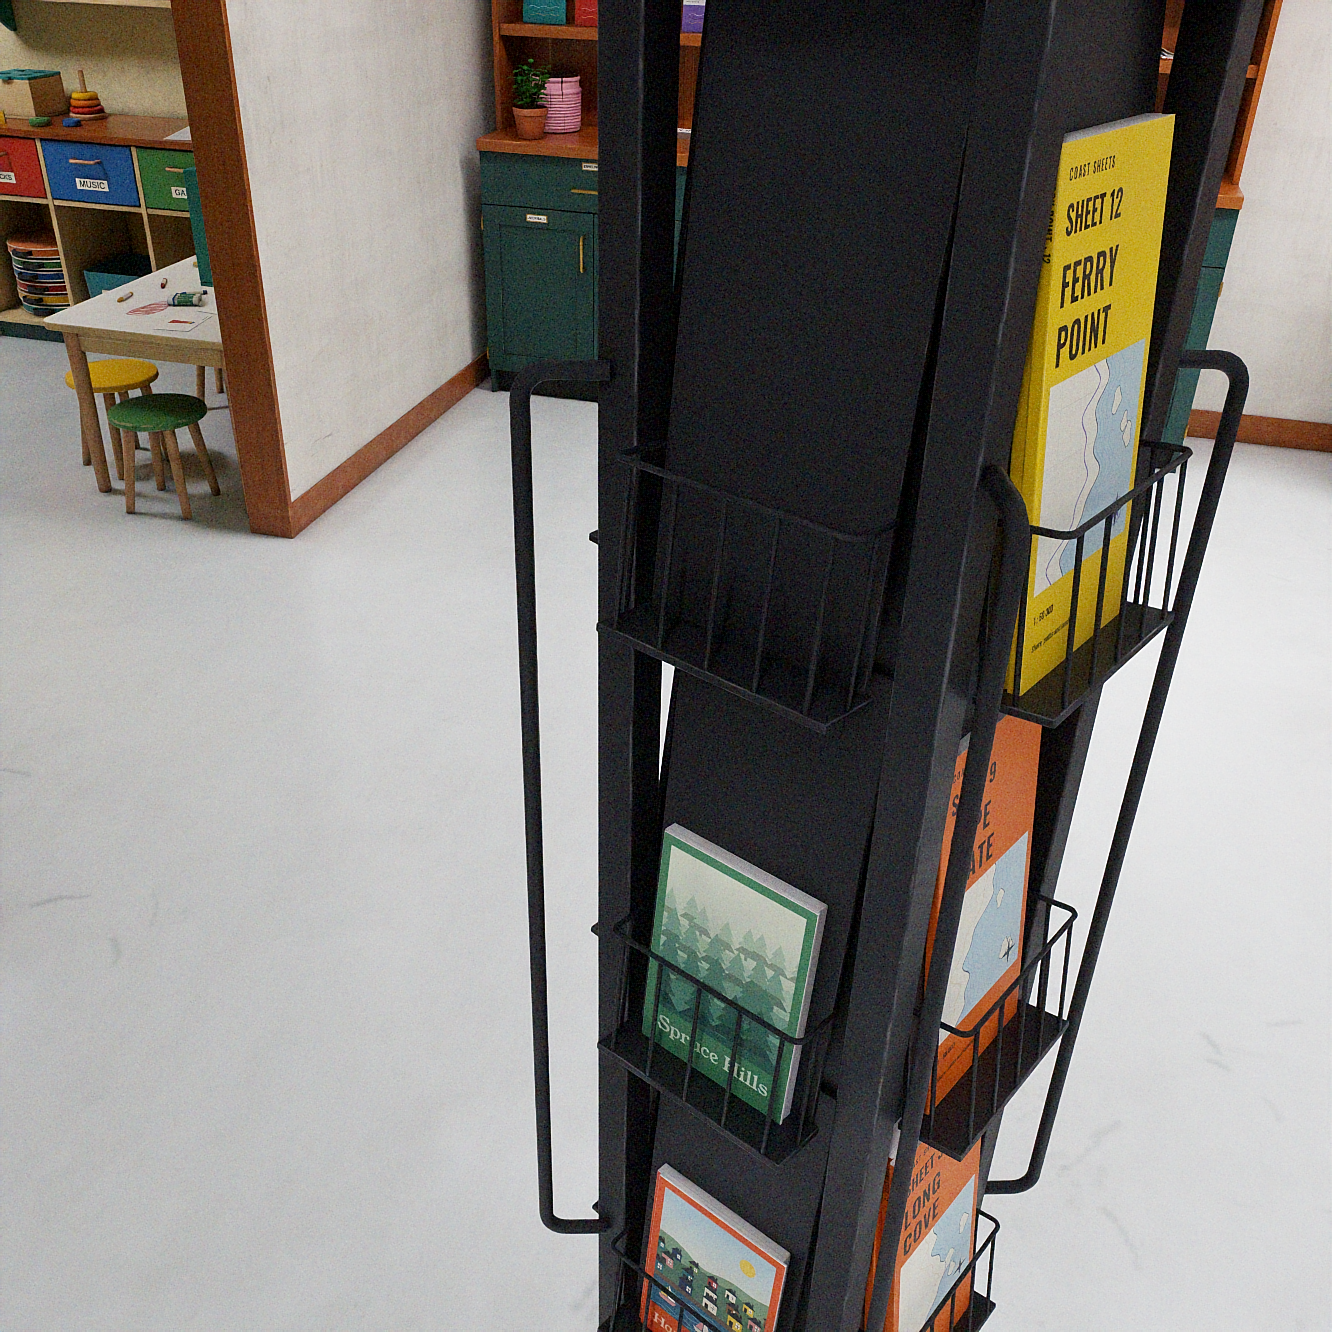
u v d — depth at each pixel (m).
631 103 0.558
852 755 0.653
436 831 2.634
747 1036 0.746
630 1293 0.993
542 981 0.823
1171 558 0.646
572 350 4.664
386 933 2.379
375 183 3.905
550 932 2.392
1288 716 3.077
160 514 3.872
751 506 0.562
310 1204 1.895
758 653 0.584
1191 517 4.034
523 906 2.450
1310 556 3.819
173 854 2.553
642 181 0.572
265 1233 1.853
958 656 0.568
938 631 0.560
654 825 0.775
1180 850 2.640
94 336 3.733
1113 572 0.650
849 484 0.571
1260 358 4.441
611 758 0.741
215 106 3.170
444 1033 2.179
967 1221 0.917
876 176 0.521
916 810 0.607
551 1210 0.941
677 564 0.649
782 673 0.613
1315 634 3.419
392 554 3.685
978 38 0.479
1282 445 4.556
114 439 4.027
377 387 4.127
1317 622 3.476
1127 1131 2.041
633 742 0.726
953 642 0.559
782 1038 0.691
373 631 3.313
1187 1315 1.781
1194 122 0.583
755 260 0.569
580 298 4.553
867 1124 0.718
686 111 4.510
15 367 4.948
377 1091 2.072
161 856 2.547
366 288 3.954
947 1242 0.896
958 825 0.559
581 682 3.130
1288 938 2.426
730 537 0.623
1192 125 0.584
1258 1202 1.937
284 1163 1.954
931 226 0.512
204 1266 1.808
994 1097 0.751
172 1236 1.846
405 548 3.719
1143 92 0.566
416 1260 1.823
